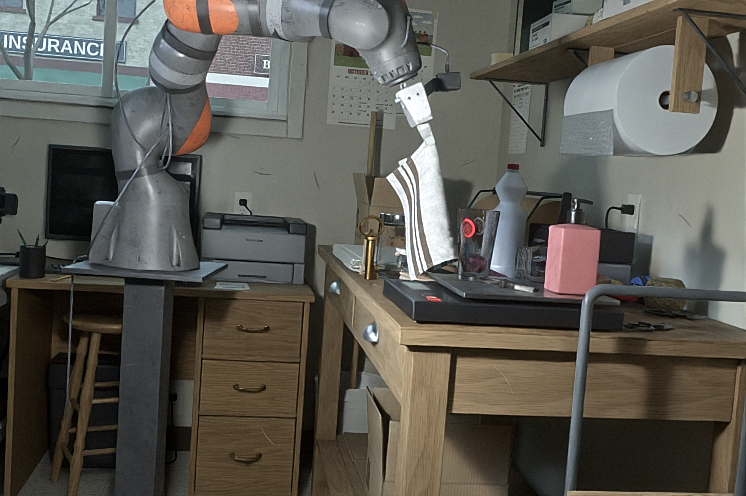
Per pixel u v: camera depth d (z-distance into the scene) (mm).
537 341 1563
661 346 1599
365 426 3287
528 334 1560
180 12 1777
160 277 2034
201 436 2923
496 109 3599
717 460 1707
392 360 1742
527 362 1596
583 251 1653
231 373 2918
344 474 2747
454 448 2106
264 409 2946
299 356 2947
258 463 2960
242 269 3104
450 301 1580
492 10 3558
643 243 2287
